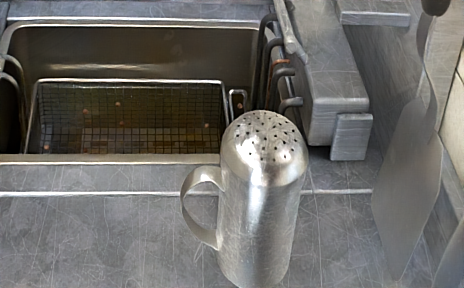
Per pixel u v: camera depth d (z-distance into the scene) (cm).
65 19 80.7
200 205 62.0
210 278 56.4
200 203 62.2
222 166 51.9
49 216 59.0
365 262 59.4
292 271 57.9
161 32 82.3
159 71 85.2
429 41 57.5
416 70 60.3
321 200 64.1
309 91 67.0
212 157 66.7
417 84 60.1
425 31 41.4
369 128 66.5
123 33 81.6
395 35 65.5
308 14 75.9
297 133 52.6
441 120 62.3
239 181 50.3
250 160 50.0
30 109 77.9
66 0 83.7
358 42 77.1
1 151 72.3
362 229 62.1
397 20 61.4
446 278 41.1
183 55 84.4
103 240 57.9
